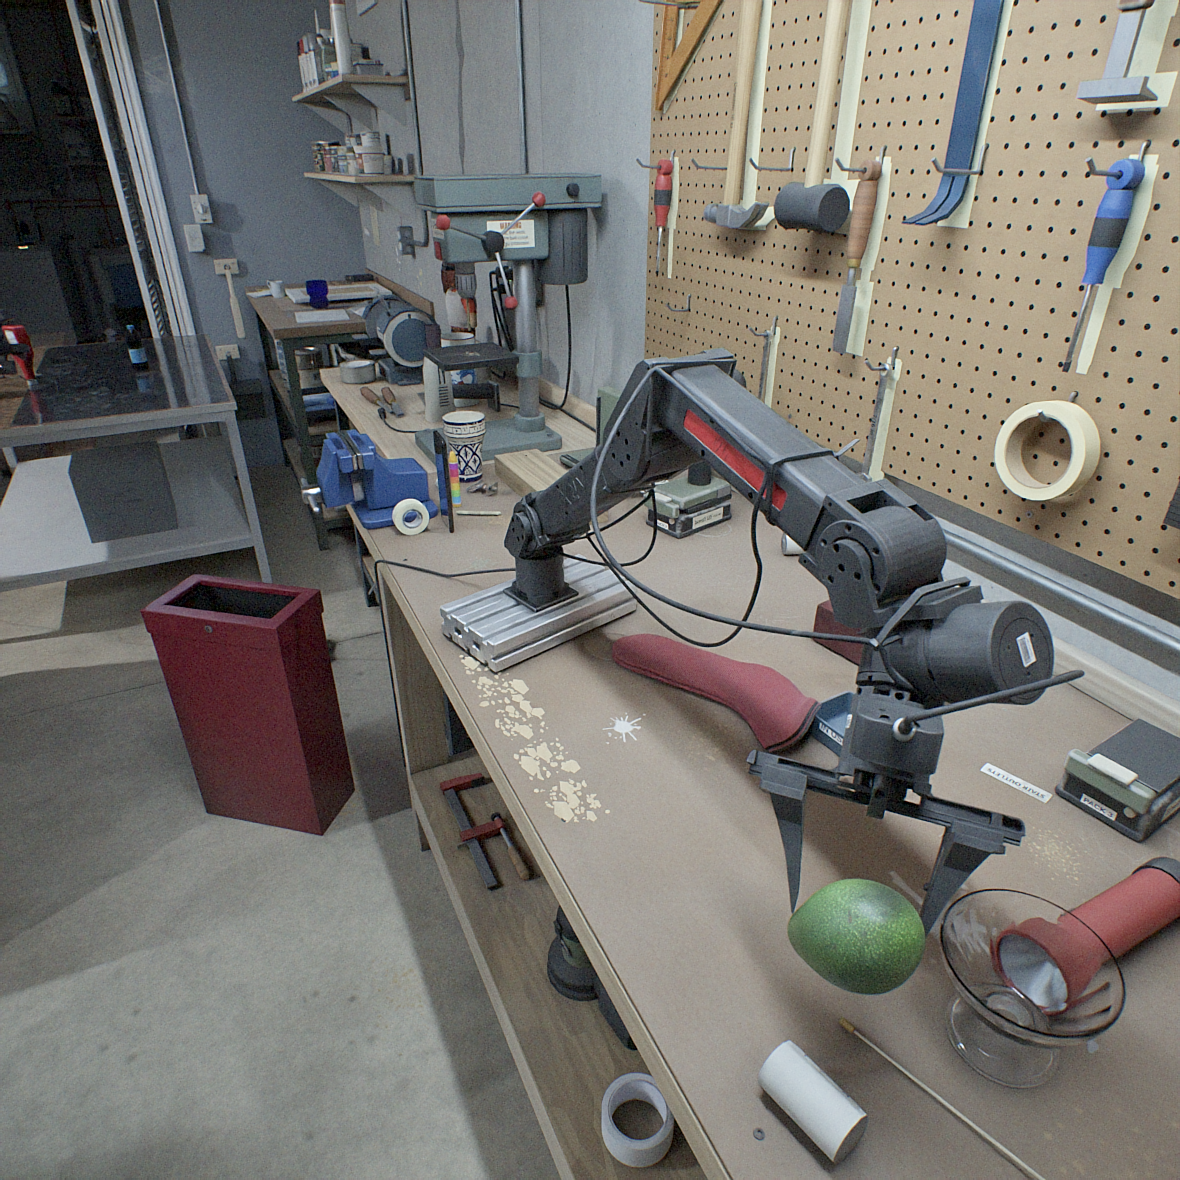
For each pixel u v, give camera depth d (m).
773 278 1.229
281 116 3.633
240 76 3.507
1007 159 0.850
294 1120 1.359
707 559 1.210
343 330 2.977
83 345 3.548
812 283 1.155
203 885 1.801
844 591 0.530
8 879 1.820
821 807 0.749
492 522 1.338
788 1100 0.493
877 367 1.037
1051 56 0.787
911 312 1.006
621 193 1.634
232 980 1.592
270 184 3.728
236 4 3.396
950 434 0.991
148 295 3.755
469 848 1.560
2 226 5.769
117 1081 1.419
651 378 0.630
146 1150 1.320
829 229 1.040
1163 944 0.617
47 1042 1.483
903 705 0.480
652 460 0.693
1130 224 0.754
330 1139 1.333
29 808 2.019
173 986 1.581
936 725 0.449
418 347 2.270
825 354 1.161
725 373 0.658
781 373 1.259
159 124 3.460
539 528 0.922
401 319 2.227
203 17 3.369
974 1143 0.494
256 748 1.835
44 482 3.417
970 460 0.972
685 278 1.446
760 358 1.299
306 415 3.141
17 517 3.083
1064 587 0.908
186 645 1.733
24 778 2.117
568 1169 1.090
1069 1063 0.537
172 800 2.040
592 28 1.601
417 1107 1.377
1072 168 0.791
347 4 3.311
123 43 3.284
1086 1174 0.478
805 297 1.174
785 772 0.526
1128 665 0.871
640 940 0.623
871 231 1.036
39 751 2.213
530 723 0.863
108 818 1.986
